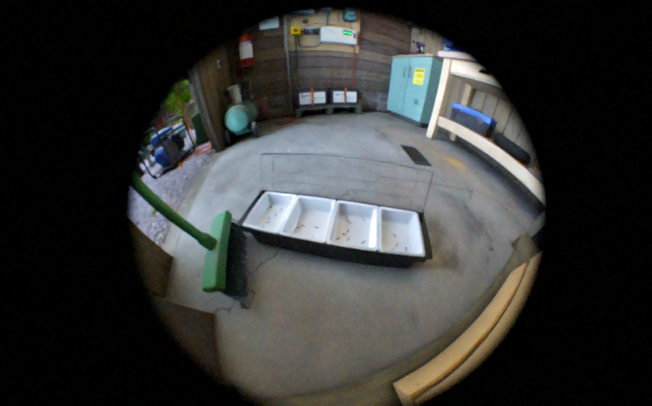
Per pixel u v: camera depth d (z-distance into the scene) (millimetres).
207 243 249
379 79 1529
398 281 339
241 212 491
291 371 194
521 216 498
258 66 1026
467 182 675
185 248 369
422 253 300
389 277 348
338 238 376
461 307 269
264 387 157
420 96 1191
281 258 381
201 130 1103
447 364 99
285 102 1483
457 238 421
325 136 998
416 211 387
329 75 1369
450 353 119
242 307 280
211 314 242
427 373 104
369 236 384
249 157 803
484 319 139
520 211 529
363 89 1612
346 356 224
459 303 278
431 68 880
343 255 355
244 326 250
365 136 1019
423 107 1238
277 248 401
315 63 1206
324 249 348
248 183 612
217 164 780
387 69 1420
